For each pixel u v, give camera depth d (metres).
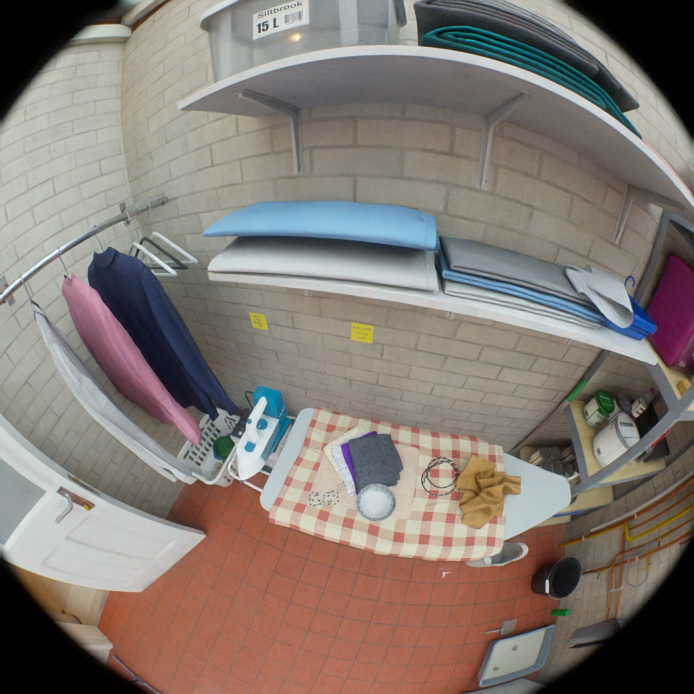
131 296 0.500
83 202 0.435
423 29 0.128
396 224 0.326
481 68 0.123
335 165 0.481
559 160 0.285
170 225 0.714
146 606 0.435
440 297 0.364
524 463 0.578
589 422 0.558
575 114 0.113
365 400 1.043
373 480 0.555
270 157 0.496
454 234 0.510
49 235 0.337
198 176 0.563
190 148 0.497
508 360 0.686
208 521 1.064
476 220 0.469
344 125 0.408
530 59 0.077
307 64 0.174
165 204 0.654
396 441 0.698
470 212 0.462
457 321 0.663
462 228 0.494
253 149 0.486
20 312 0.277
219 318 0.975
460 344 0.710
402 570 0.886
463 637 0.443
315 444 0.695
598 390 0.607
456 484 0.564
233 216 0.430
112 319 0.361
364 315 0.750
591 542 0.495
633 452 0.256
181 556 0.815
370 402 1.043
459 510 0.505
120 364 0.463
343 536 0.477
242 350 1.074
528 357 0.651
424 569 0.873
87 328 0.450
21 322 0.285
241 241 0.472
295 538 1.055
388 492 0.548
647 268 0.273
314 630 0.593
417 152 0.411
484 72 0.130
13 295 0.235
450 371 0.794
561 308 0.306
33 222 0.246
